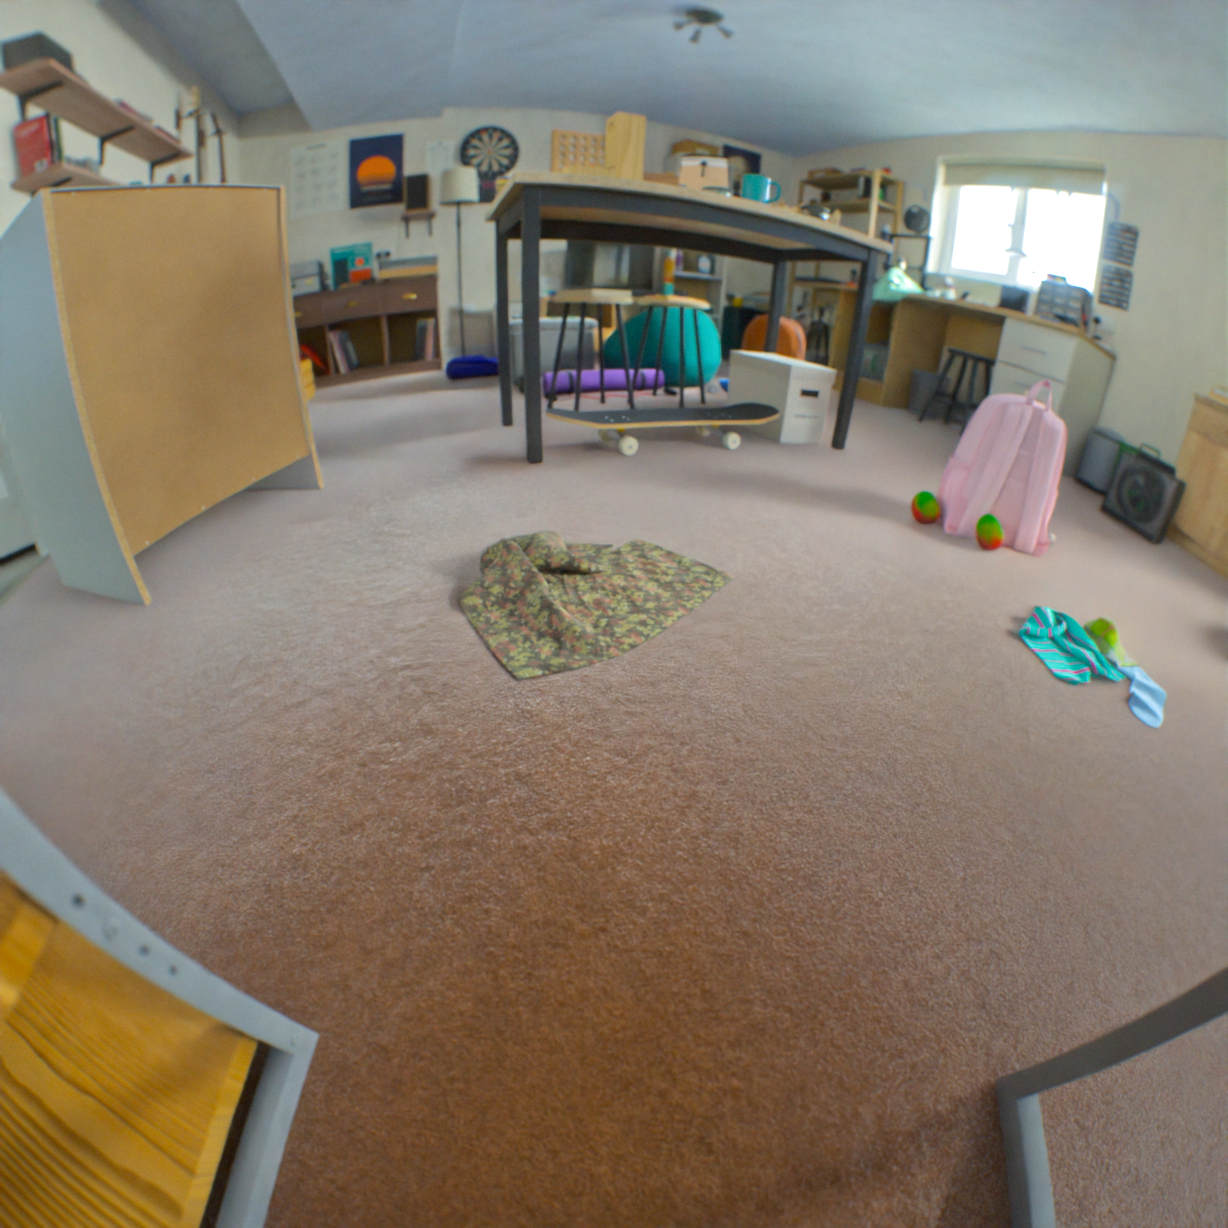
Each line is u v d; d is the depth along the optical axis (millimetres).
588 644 657
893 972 335
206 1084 174
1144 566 1155
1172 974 266
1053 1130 196
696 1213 198
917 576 892
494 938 357
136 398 578
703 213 1027
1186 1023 115
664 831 449
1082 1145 176
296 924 338
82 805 366
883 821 458
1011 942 341
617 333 2393
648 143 2882
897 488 1348
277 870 374
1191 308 1165
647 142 2875
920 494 1082
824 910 385
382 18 950
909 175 2363
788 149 3035
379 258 2779
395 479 1206
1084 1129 187
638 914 383
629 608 739
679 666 641
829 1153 226
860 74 1525
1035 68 878
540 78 1951
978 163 1889
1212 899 315
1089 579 990
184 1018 204
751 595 792
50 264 296
